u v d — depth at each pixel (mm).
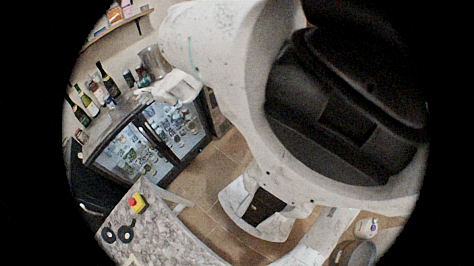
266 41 64
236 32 55
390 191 52
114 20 385
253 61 66
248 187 373
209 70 81
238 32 54
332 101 75
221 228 979
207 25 62
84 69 421
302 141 91
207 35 65
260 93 93
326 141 82
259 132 111
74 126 484
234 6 52
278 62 83
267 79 90
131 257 267
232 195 822
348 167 74
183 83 345
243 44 56
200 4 64
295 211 268
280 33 70
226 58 66
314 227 224
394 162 52
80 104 494
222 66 71
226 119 1359
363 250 535
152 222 392
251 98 86
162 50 111
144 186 483
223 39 60
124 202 420
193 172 1292
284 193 225
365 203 72
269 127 118
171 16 87
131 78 647
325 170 97
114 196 648
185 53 84
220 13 56
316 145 83
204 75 90
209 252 354
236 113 107
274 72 85
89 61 431
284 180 162
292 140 99
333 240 178
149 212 416
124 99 639
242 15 51
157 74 690
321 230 204
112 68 644
